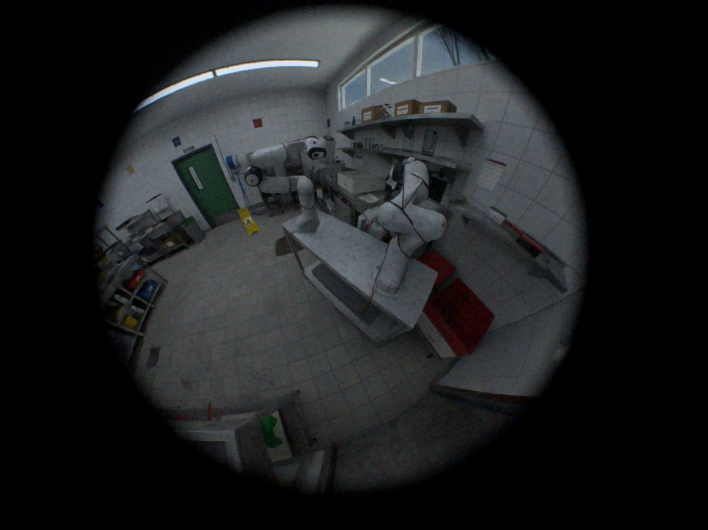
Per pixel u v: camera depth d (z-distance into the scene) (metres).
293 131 2.318
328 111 2.160
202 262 1.924
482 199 0.654
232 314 1.252
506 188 0.471
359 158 1.957
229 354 0.914
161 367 0.558
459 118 0.409
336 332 1.169
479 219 0.565
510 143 0.335
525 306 0.449
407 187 0.406
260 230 2.595
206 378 0.676
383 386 0.777
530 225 0.389
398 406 0.635
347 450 0.368
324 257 0.752
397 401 0.667
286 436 0.382
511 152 0.354
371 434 0.469
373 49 0.610
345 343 1.087
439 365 0.818
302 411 0.637
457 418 0.279
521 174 0.354
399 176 0.510
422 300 0.524
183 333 0.947
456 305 0.842
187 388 0.532
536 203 0.325
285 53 0.650
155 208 1.571
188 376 0.623
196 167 1.835
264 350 1.004
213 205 2.601
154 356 0.605
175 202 1.902
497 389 0.243
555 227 0.250
